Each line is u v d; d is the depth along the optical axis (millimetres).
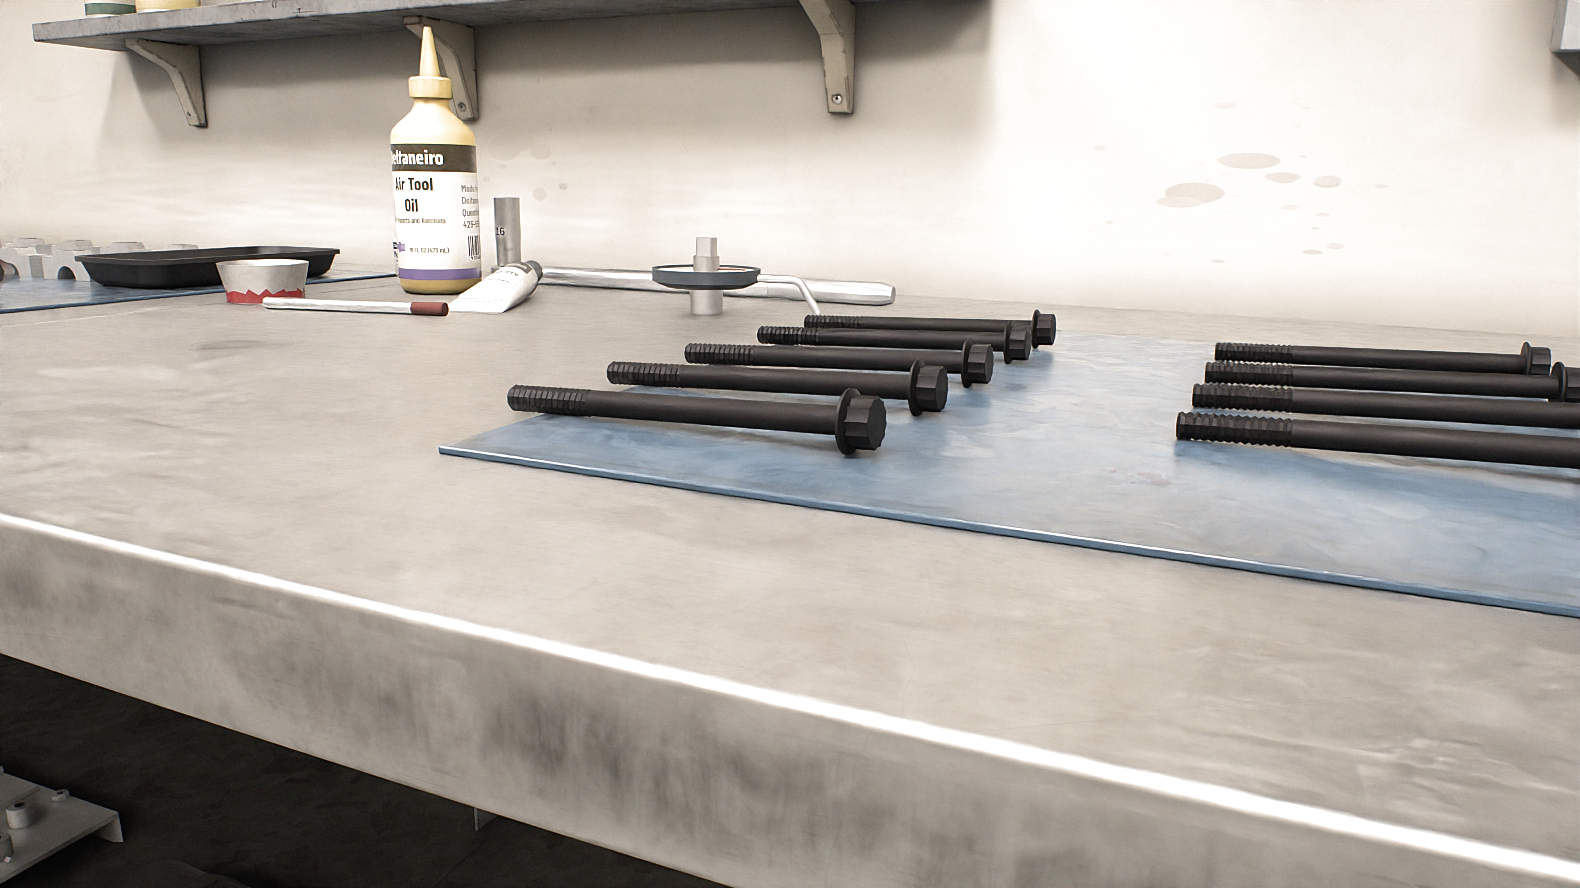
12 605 288
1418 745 176
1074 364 553
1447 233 766
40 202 1412
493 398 452
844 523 291
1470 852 149
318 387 470
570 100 1042
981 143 889
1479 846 149
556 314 753
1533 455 334
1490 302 764
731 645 212
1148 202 846
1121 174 850
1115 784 168
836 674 200
